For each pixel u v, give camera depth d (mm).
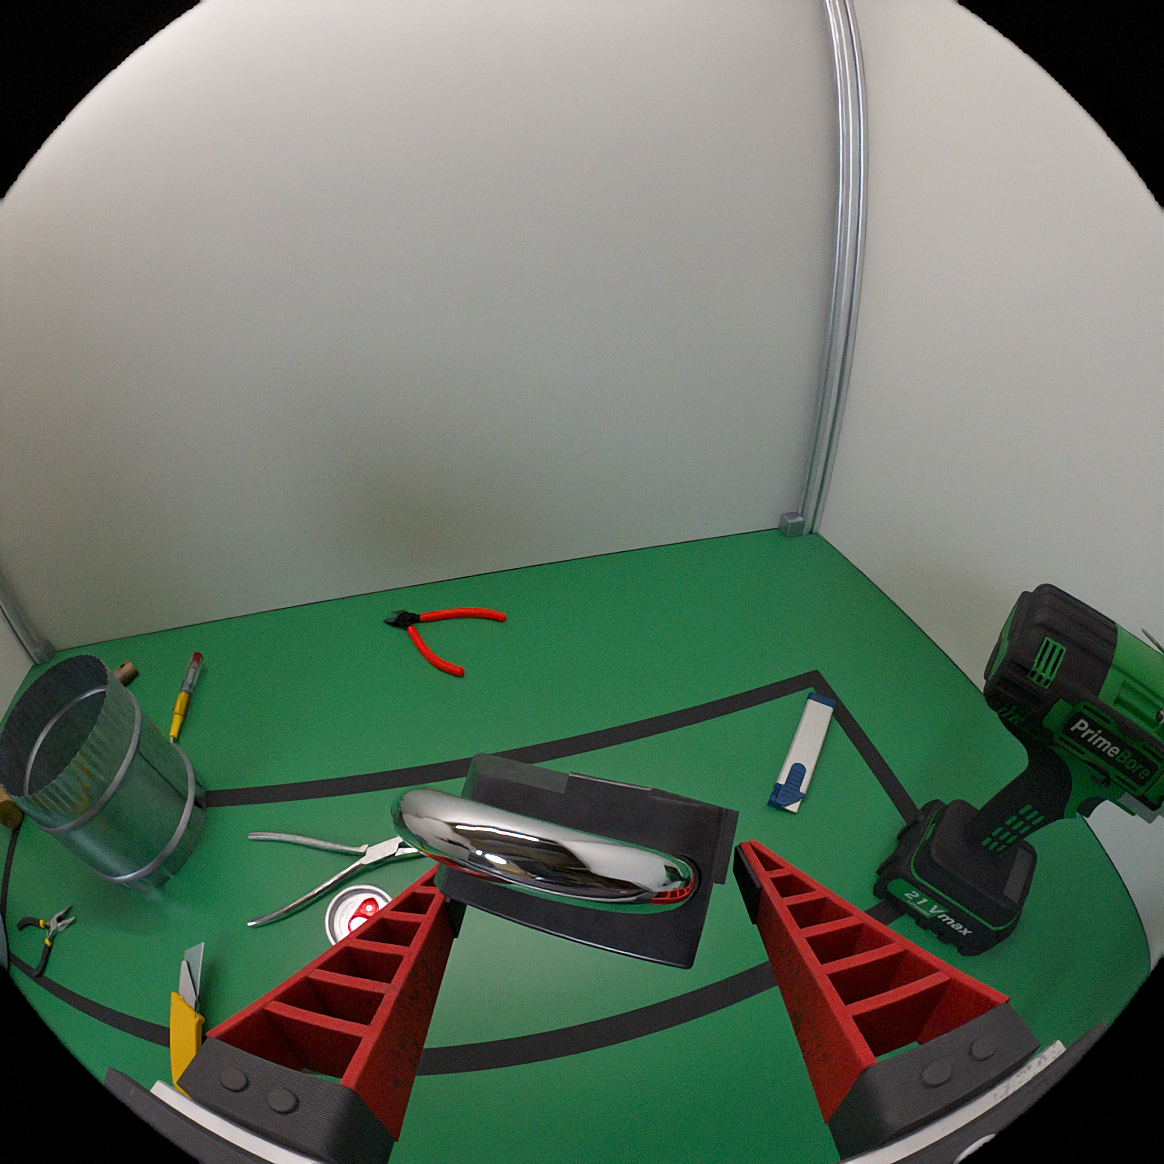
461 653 512
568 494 594
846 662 476
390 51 257
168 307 341
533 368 496
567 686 472
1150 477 199
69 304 282
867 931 61
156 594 513
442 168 351
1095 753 133
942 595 469
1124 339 187
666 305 484
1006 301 297
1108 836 232
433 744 416
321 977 55
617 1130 166
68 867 247
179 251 313
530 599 584
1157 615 206
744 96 345
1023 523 347
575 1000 242
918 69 231
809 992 53
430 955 69
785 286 493
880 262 434
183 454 434
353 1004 55
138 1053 132
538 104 329
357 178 335
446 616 553
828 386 560
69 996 134
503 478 562
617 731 425
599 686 470
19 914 169
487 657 506
